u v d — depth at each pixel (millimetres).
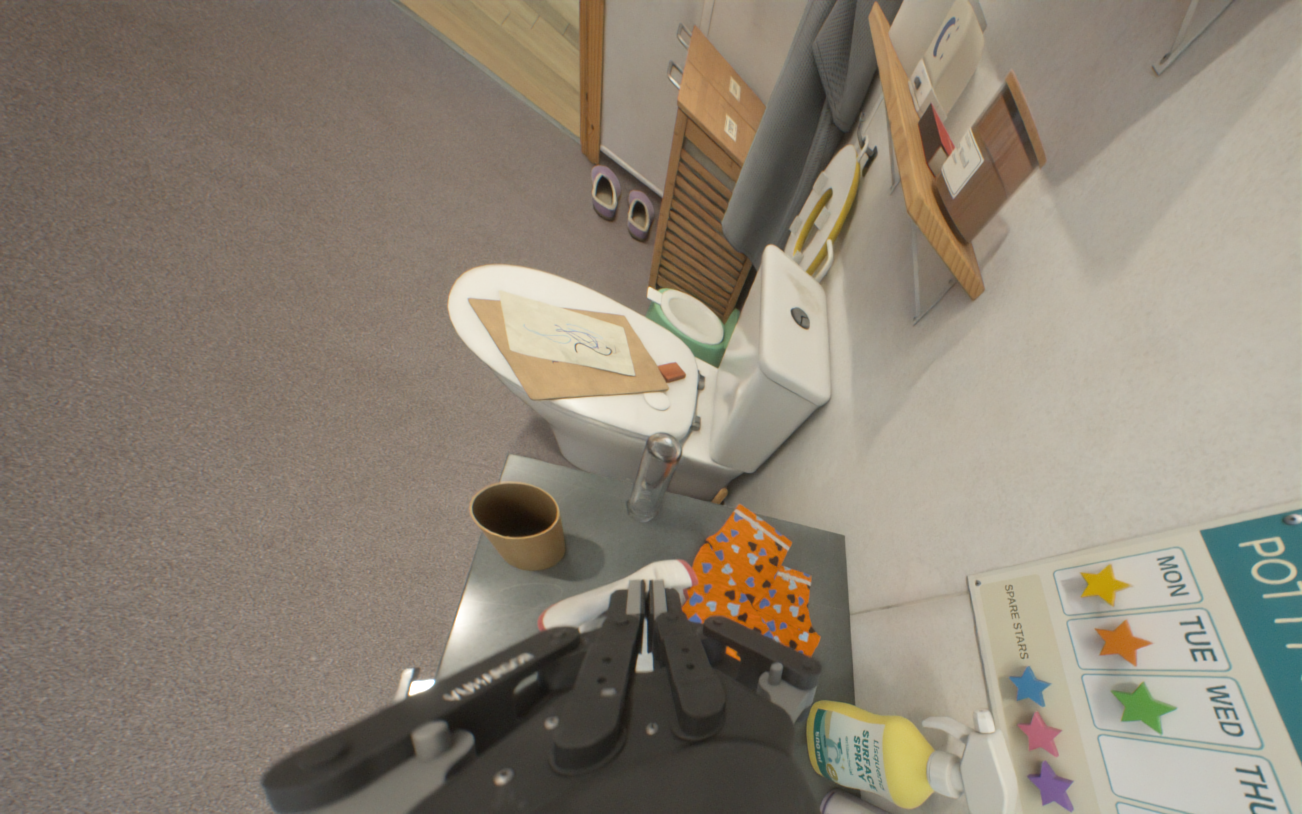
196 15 732
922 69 422
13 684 458
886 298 578
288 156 768
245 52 767
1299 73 221
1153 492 251
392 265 837
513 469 295
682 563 184
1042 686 276
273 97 777
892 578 462
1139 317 274
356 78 890
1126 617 249
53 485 509
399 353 802
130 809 485
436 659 713
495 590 266
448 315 884
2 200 540
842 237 759
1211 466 228
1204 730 210
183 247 642
